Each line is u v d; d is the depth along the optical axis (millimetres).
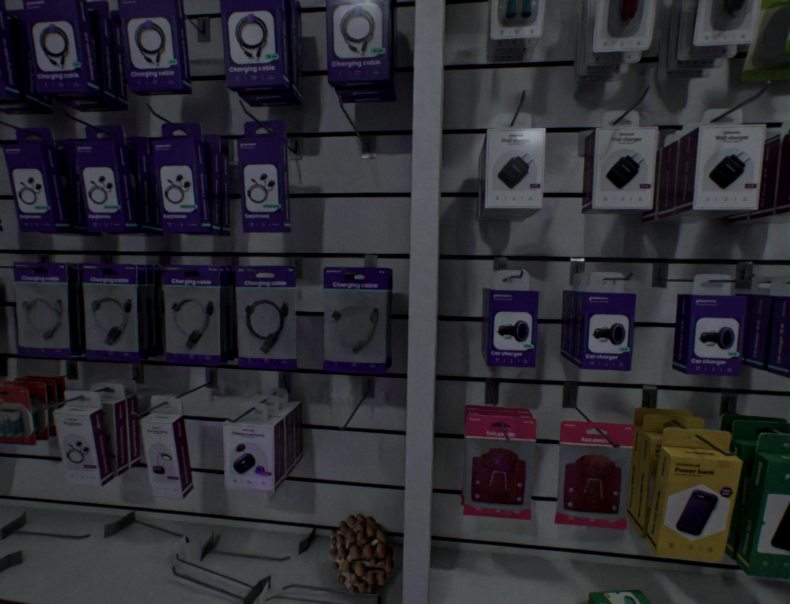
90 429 660
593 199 529
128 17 597
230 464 629
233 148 740
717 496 546
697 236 658
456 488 742
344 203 724
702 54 558
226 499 801
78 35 608
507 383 715
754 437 596
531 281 696
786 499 539
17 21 663
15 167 638
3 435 698
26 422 703
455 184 698
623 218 670
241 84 595
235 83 596
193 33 732
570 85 663
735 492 541
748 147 503
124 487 827
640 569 707
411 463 518
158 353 710
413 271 498
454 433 734
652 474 599
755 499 553
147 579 662
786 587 673
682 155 543
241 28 579
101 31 645
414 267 497
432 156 484
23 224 658
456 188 699
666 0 607
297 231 739
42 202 646
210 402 788
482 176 599
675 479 548
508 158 535
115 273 687
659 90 648
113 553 721
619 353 549
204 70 736
